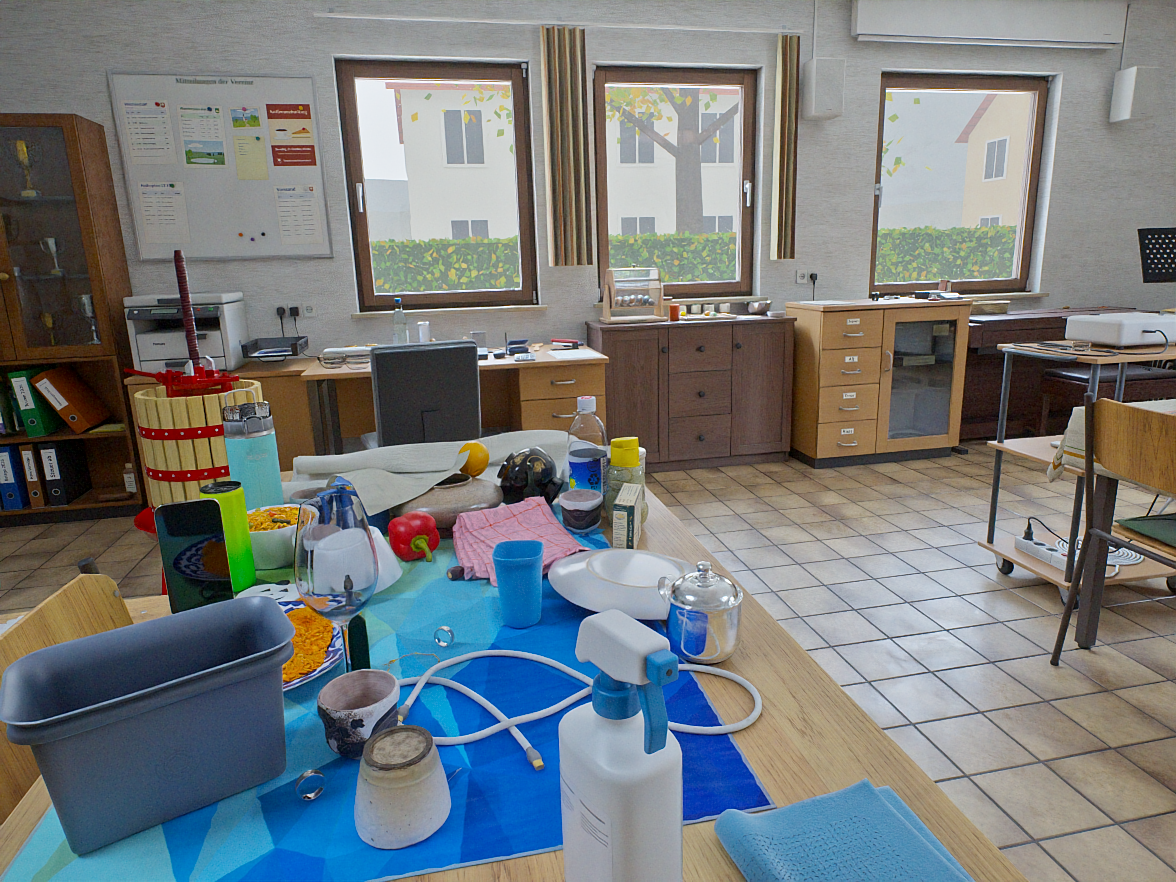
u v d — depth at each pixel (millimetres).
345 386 3916
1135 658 2189
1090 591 2199
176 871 578
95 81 3552
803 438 4268
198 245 3790
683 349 4057
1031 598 2582
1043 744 1823
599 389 3592
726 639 828
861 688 2079
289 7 3653
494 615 966
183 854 595
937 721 1924
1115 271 5003
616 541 1156
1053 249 4864
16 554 3265
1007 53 4496
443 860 581
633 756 430
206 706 621
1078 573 2096
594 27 3970
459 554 1156
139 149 3641
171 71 3595
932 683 2094
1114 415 1886
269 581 1108
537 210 4117
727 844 574
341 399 3927
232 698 632
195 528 982
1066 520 3305
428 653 891
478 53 3878
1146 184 4904
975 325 4228
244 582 1073
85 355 3503
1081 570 2093
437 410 2991
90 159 3417
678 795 443
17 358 3446
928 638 2336
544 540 1157
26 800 662
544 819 621
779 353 4192
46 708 633
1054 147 4704
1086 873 1445
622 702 438
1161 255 4185
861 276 4618
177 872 577
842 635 2370
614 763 427
